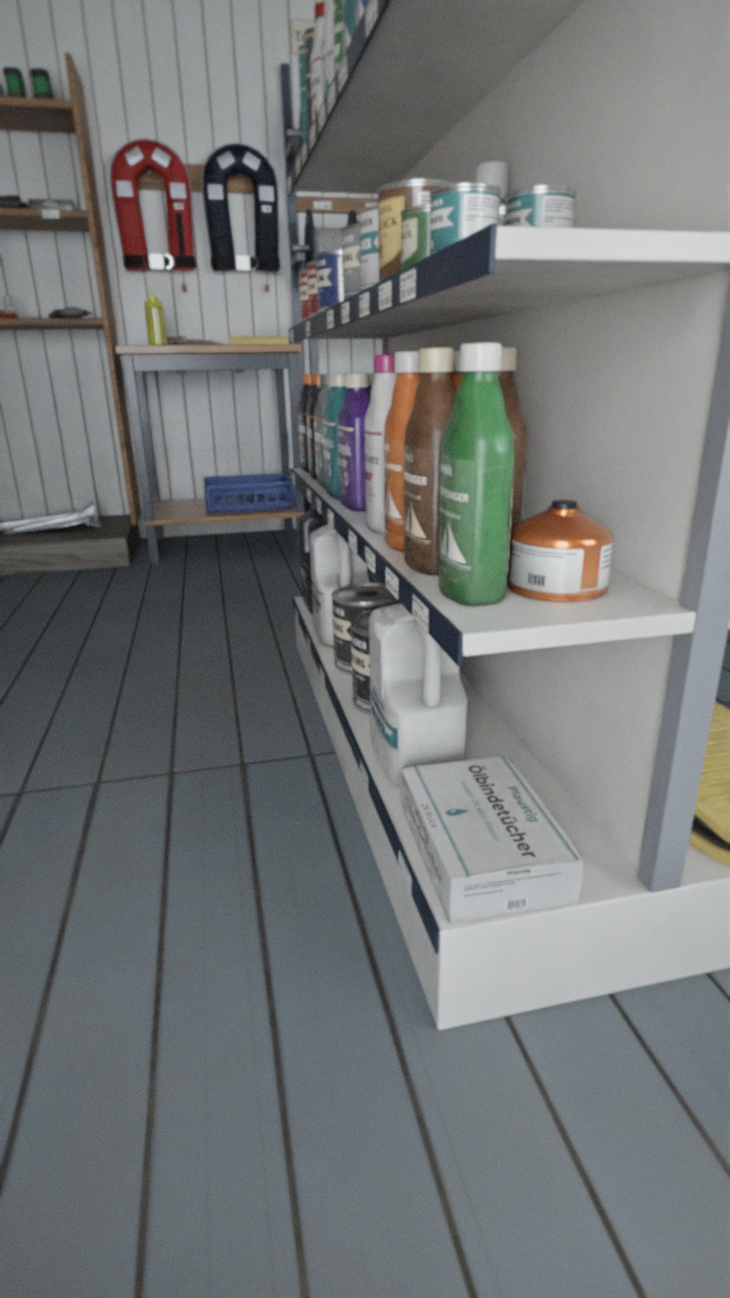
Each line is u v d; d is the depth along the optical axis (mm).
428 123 1180
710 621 703
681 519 718
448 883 775
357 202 3072
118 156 2781
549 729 1065
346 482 1234
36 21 2647
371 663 1096
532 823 853
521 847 810
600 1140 710
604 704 901
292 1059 800
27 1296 597
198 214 2983
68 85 2735
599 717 917
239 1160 697
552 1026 834
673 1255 617
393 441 906
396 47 902
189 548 3183
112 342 2865
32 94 2721
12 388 3060
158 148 2797
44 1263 619
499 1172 683
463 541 703
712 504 661
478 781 942
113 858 1139
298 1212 655
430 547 821
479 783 938
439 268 646
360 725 1234
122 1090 768
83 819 1241
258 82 2866
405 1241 630
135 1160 699
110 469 3265
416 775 959
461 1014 828
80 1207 660
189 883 1080
